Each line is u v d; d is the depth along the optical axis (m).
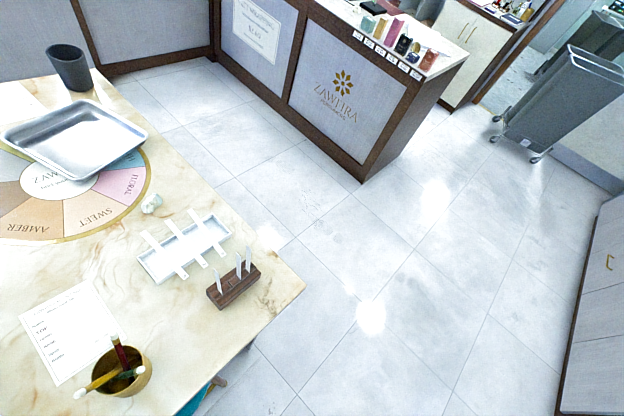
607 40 3.970
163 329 0.558
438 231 2.187
